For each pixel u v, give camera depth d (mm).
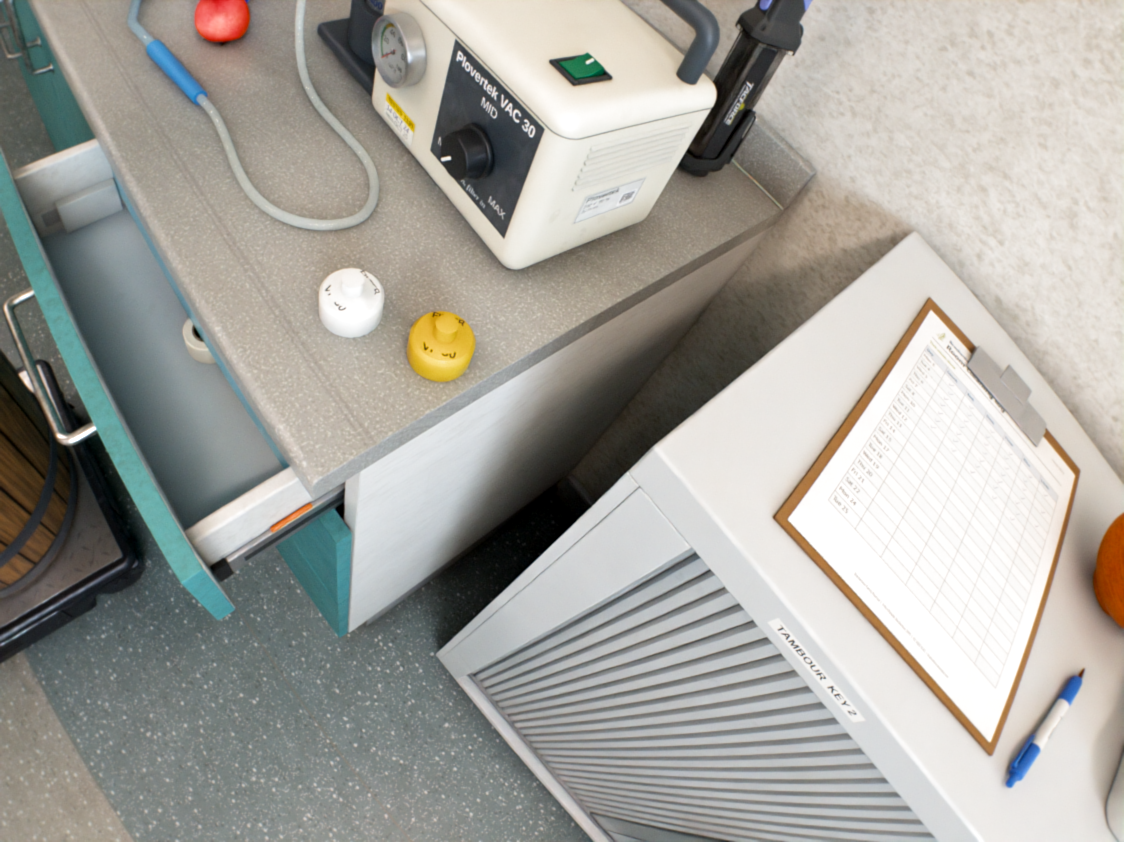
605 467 1277
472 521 996
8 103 1464
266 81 557
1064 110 450
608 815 999
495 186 472
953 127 533
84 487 990
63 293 551
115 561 957
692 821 729
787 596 357
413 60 455
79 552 940
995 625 393
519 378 540
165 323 574
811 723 443
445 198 551
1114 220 460
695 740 596
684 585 481
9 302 464
